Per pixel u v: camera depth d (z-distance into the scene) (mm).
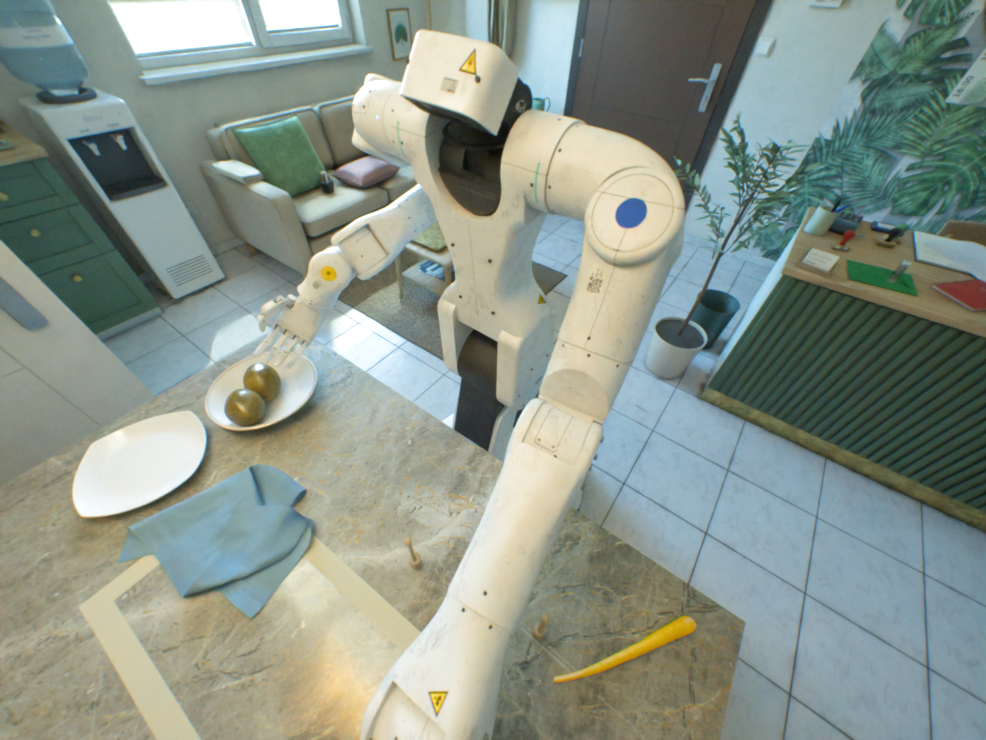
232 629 593
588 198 413
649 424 1796
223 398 859
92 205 2115
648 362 2009
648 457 1676
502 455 1017
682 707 545
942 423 1356
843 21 1954
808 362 1498
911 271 1354
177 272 2251
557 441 421
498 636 365
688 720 536
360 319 2258
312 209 2254
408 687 349
